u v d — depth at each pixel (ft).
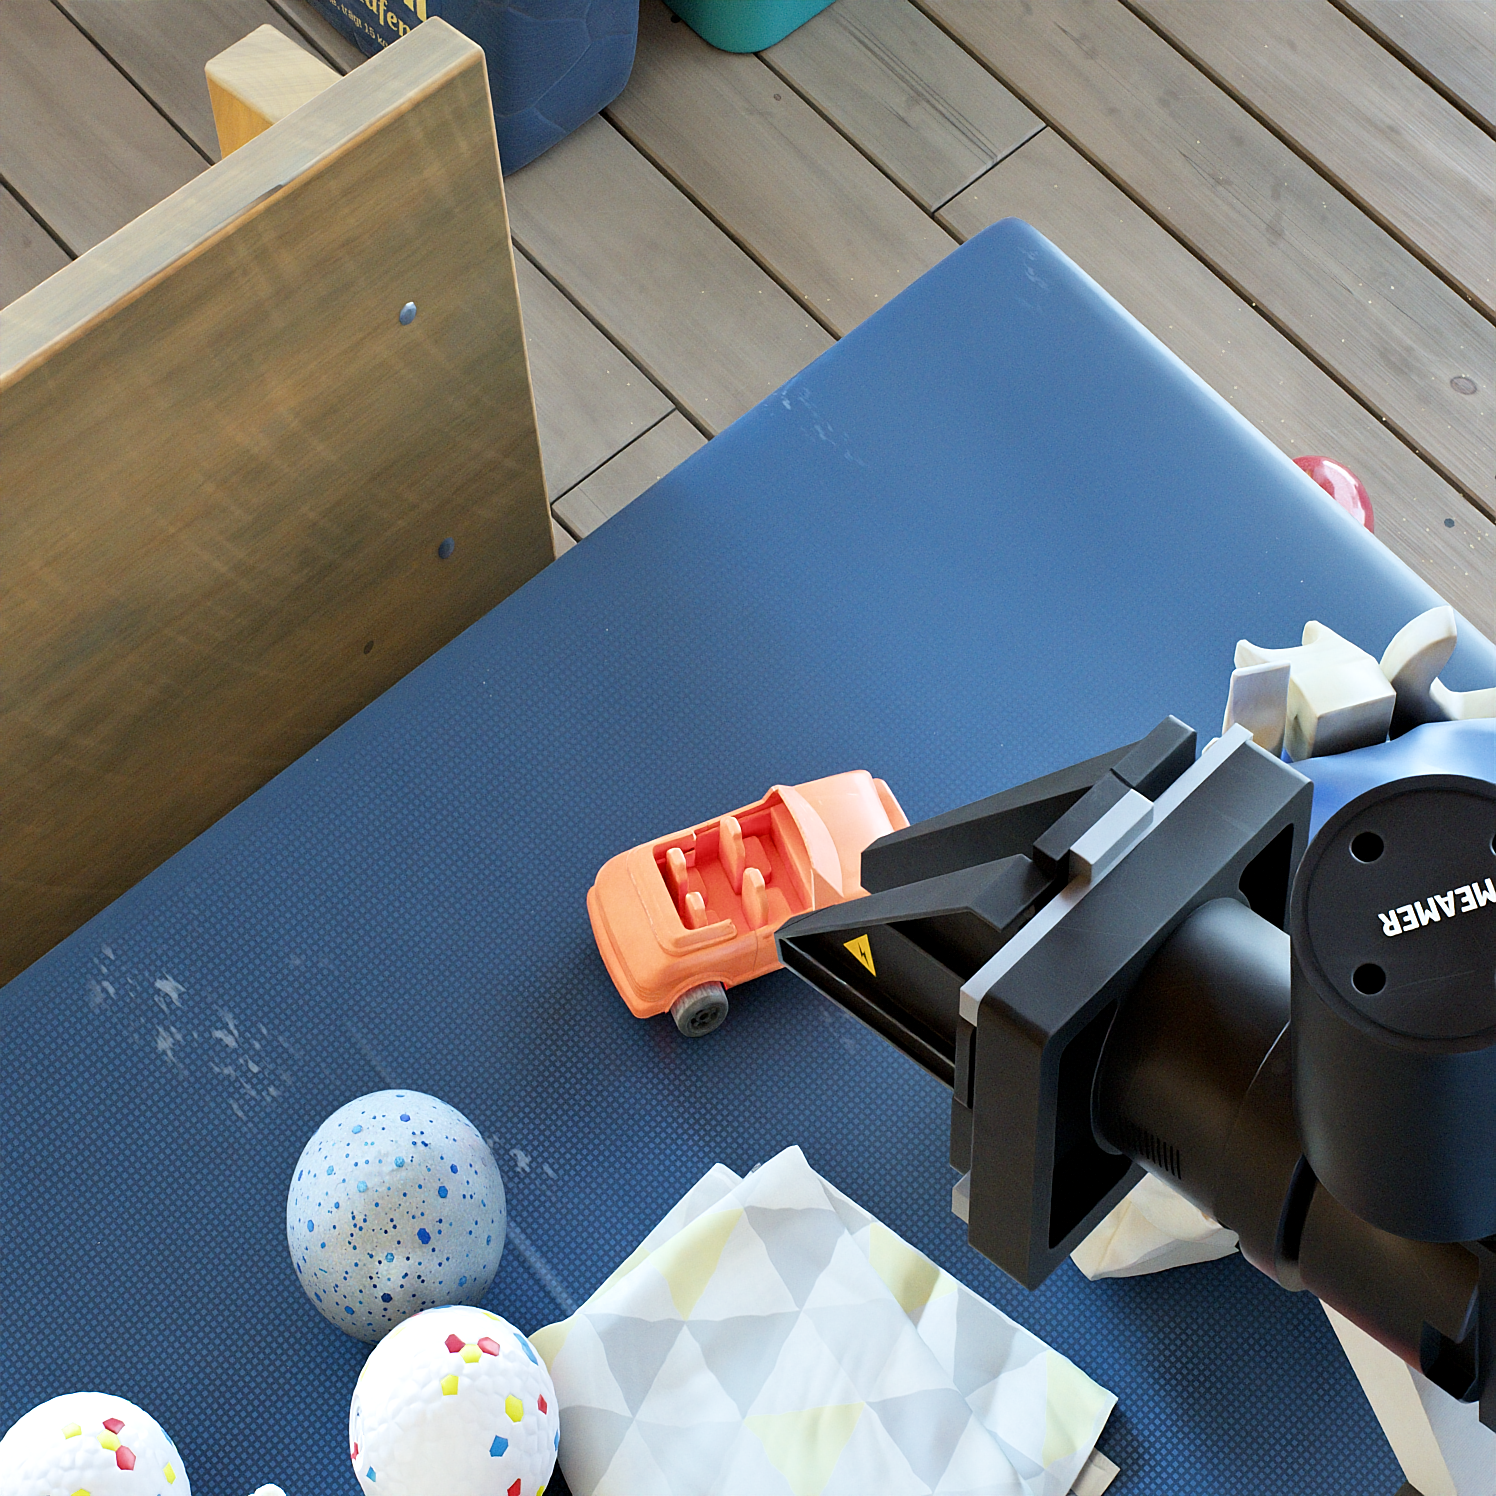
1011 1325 4.310
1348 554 4.896
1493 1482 3.004
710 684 4.760
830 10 9.018
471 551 5.197
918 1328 4.292
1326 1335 4.329
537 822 4.643
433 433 5.055
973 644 4.811
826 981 3.252
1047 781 3.151
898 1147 4.433
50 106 8.764
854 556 4.872
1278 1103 2.888
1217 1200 2.931
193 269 4.659
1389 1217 2.754
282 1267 4.321
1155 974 2.961
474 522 5.177
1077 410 5.007
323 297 4.823
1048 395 5.018
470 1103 4.440
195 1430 4.213
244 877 4.576
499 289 5.030
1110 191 8.756
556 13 8.377
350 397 4.925
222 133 5.015
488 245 4.984
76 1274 4.306
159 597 4.839
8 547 4.637
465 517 5.162
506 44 8.361
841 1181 4.407
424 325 4.964
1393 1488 4.234
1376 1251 2.852
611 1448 4.137
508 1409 4.022
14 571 4.659
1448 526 8.288
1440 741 4.272
